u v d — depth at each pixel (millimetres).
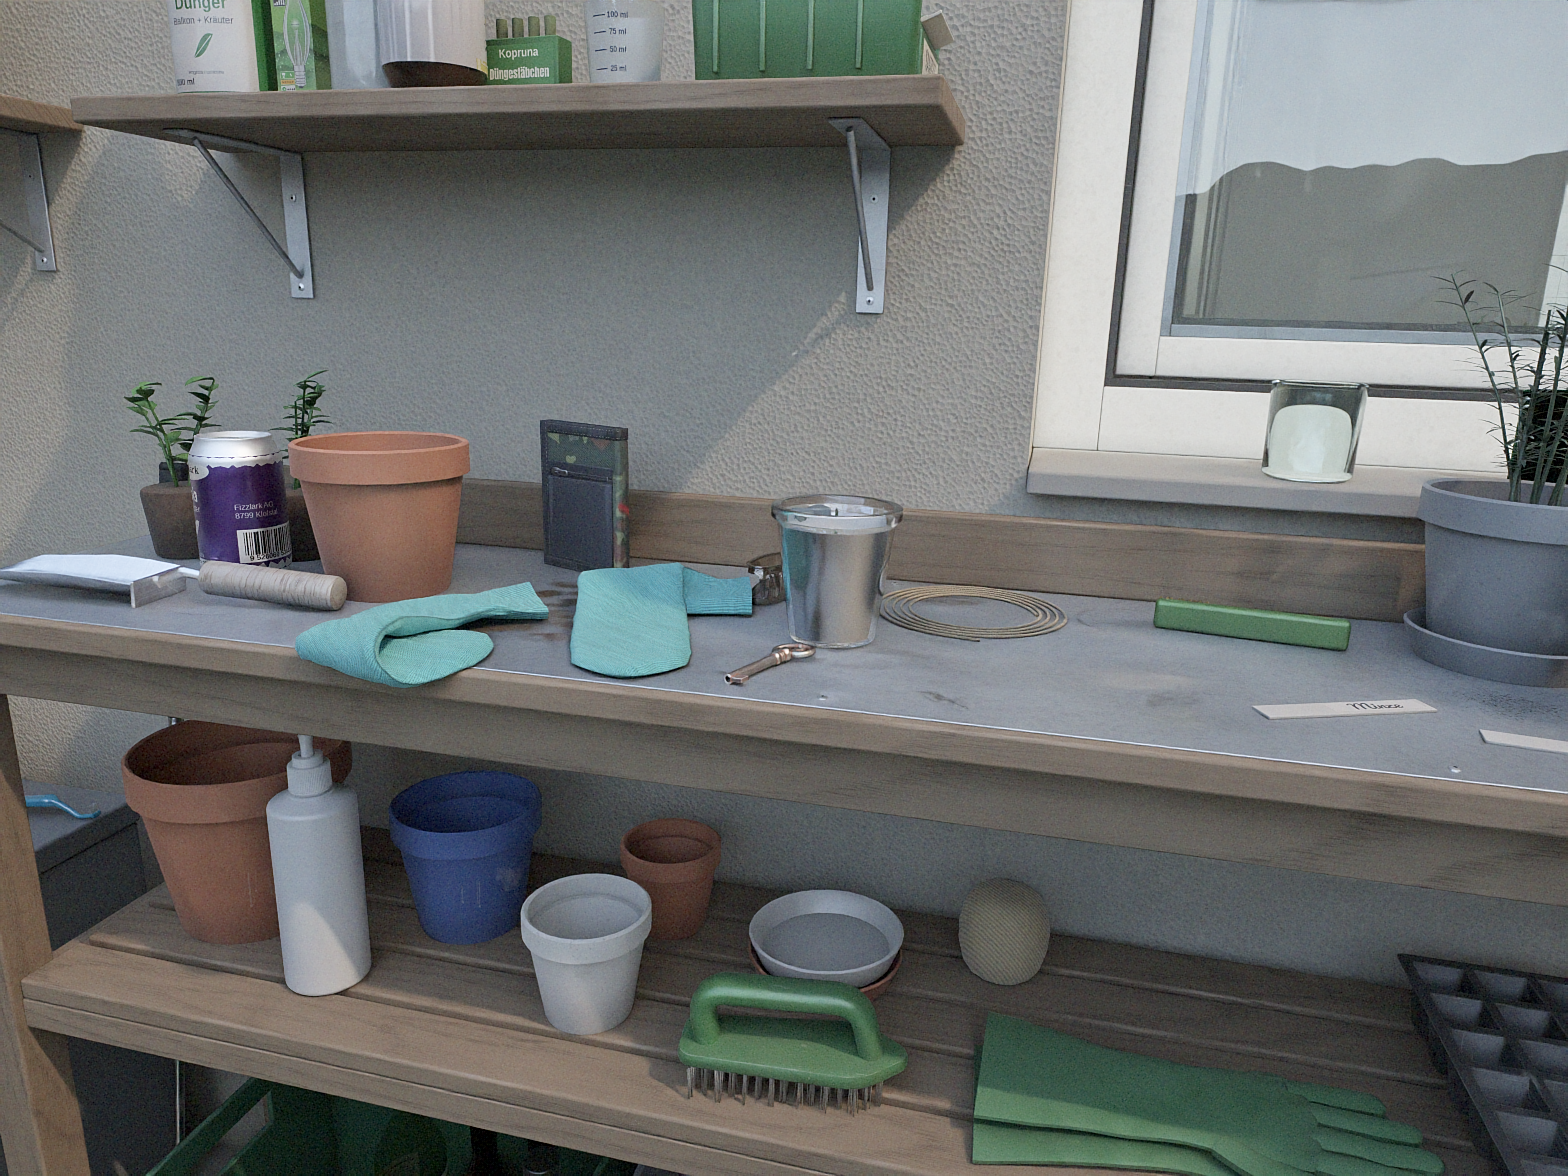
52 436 1139
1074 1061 771
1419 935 912
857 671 678
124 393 1103
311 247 1009
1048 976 905
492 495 989
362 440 865
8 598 789
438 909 914
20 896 862
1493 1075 731
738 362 935
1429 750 576
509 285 970
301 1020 826
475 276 976
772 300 914
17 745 1265
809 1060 743
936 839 1001
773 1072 737
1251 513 861
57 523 1167
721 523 940
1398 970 924
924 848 1007
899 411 911
